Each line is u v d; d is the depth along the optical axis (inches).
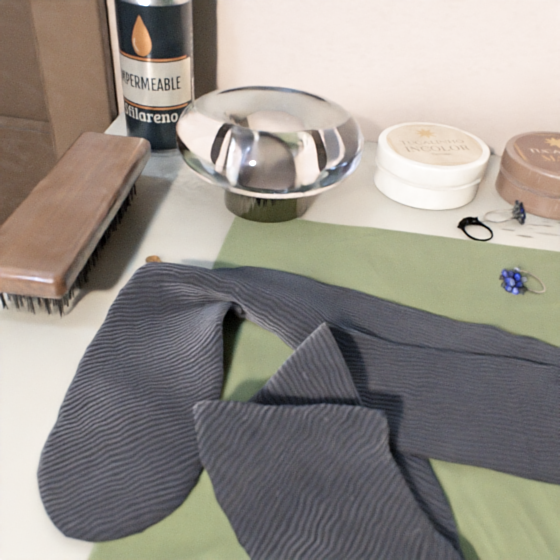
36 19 19.62
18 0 29.26
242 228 16.12
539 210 17.36
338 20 18.84
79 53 20.02
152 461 10.24
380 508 9.60
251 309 12.64
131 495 9.76
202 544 9.35
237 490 9.43
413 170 16.89
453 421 11.19
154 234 15.78
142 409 10.90
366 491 9.82
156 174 18.21
